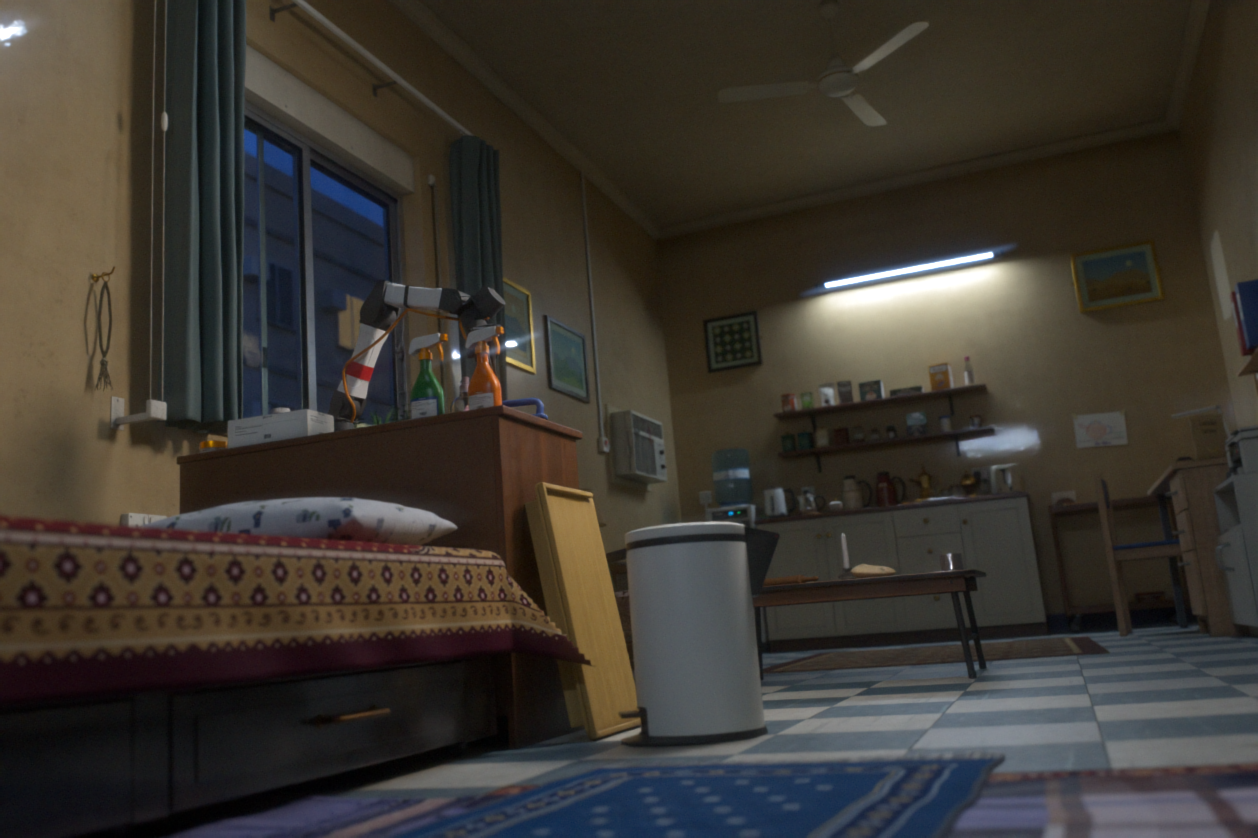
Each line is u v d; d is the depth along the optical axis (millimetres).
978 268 7438
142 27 3487
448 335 5059
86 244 3143
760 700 2228
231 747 1569
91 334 3112
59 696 1252
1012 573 6628
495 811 1459
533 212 6212
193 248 3266
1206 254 6839
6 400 2816
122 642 1337
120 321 3221
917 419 7312
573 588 2495
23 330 2897
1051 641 5489
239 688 1607
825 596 3534
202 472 2742
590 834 1239
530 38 5552
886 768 1622
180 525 2139
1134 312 7033
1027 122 7001
